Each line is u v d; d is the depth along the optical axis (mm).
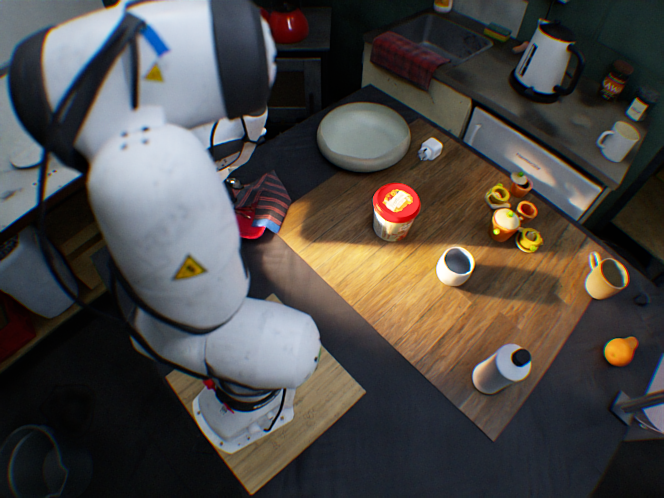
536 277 888
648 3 869
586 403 714
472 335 812
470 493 635
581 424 690
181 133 251
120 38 217
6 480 1032
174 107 256
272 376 417
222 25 236
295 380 422
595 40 1062
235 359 414
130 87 237
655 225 1555
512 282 882
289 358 413
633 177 1237
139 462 1283
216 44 237
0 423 1320
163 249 251
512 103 1050
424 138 1162
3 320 1346
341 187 1052
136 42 218
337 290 880
